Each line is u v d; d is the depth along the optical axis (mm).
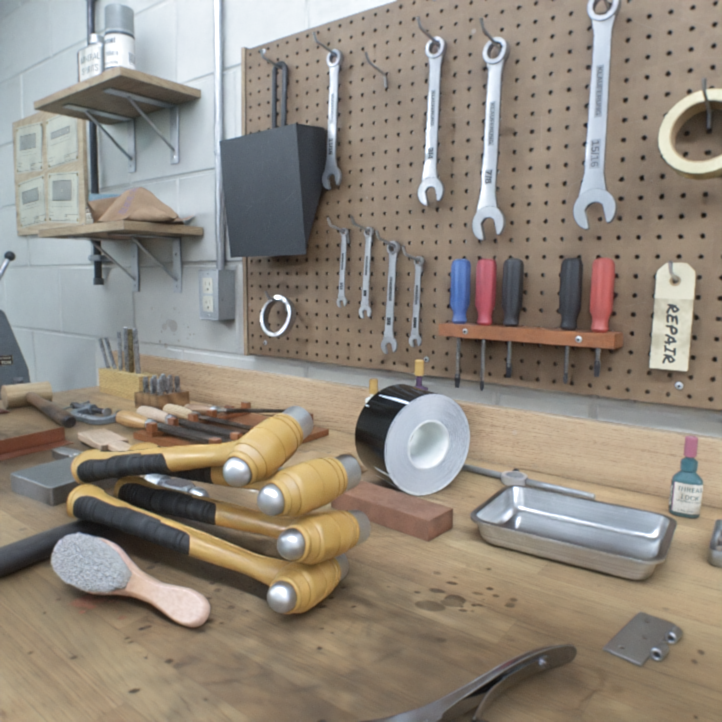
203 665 432
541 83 816
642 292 768
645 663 436
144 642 458
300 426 528
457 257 926
